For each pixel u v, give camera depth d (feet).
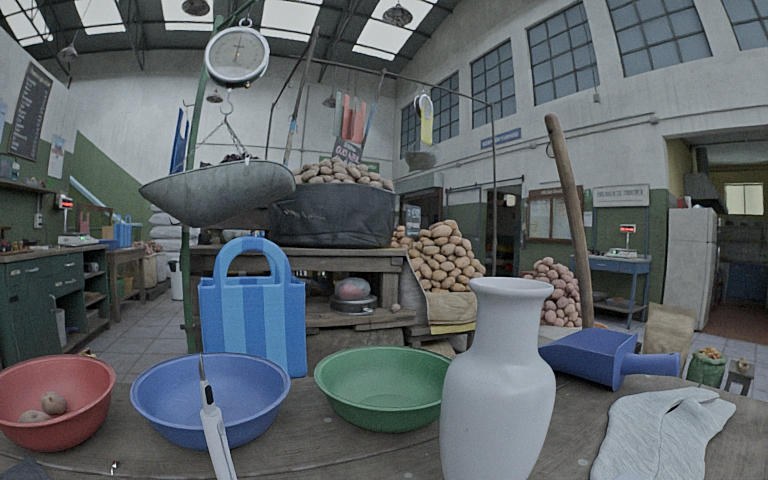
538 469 0.733
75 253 5.217
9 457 0.269
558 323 5.637
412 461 0.811
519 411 0.501
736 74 6.156
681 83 8.578
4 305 2.493
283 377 0.977
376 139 33.458
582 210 14.056
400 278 5.836
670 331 5.490
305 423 0.975
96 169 20.089
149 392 0.766
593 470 0.657
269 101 27.768
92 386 0.731
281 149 28.888
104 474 0.459
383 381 1.283
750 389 3.963
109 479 0.449
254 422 0.726
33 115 3.854
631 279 11.698
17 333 2.705
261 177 2.904
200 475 0.608
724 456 0.516
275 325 2.723
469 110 22.221
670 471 0.544
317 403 1.125
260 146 27.810
